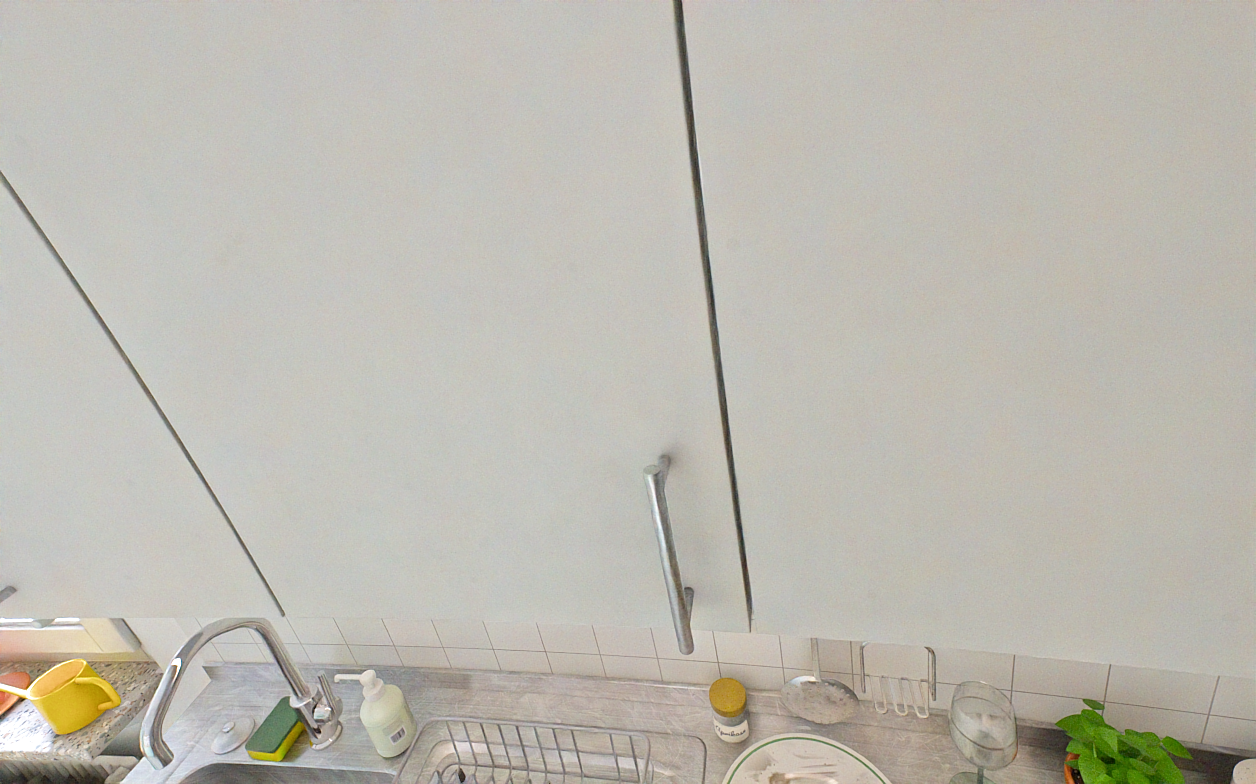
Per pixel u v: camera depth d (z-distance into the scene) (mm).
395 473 524
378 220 415
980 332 369
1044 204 333
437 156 385
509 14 340
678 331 408
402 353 463
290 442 531
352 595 615
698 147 352
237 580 637
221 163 419
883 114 327
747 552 487
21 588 709
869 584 476
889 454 420
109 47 398
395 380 477
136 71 401
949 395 391
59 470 604
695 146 370
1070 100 311
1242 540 400
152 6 380
